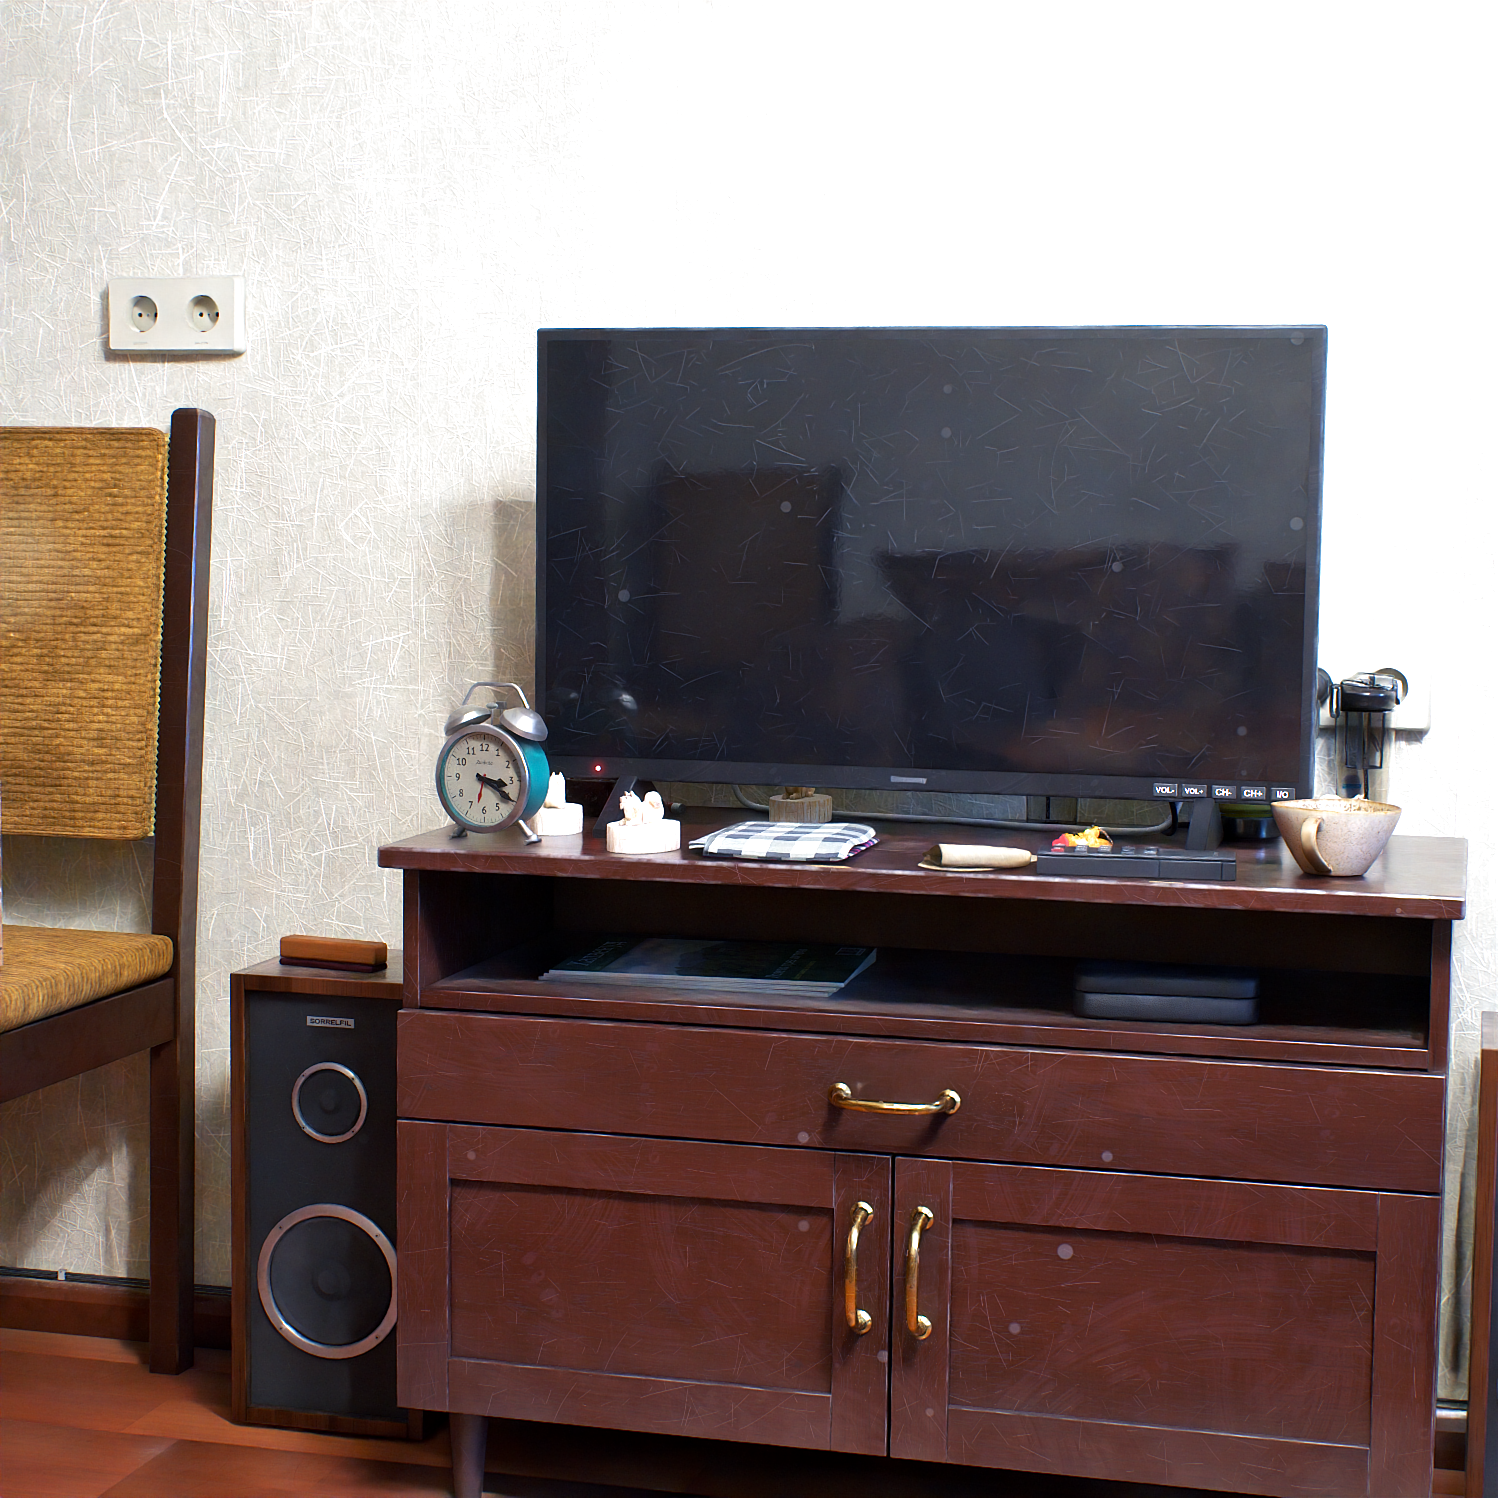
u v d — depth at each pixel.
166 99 2.910
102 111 2.930
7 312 2.979
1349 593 2.641
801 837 2.400
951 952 2.733
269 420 2.912
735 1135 2.407
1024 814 2.741
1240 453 2.429
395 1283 2.706
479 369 2.847
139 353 2.936
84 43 2.929
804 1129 2.391
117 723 2.881
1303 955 2.658
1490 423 2.595
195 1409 2.808
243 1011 2.715
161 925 2.887
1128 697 2.473
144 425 2.949
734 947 2.673
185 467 2.886
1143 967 2.406
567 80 2.796
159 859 2.889
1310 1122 2.278
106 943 2.786
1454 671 2.623
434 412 2.864
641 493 2.573
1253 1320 2.312
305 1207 2.725
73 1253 3.059
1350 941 2.646
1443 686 2.627
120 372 2.951
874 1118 2.374
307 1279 2.734
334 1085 2.707
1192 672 2.457
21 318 2.976
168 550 2.890
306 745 2.934
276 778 2.946
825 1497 2.581
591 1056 2.435
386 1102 2.697
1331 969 2.652
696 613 2.570
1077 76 2.665
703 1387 2.435
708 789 2.823
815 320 2.752
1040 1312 2.359
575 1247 2.463
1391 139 2.595
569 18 2.790
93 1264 3.053
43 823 2.908
